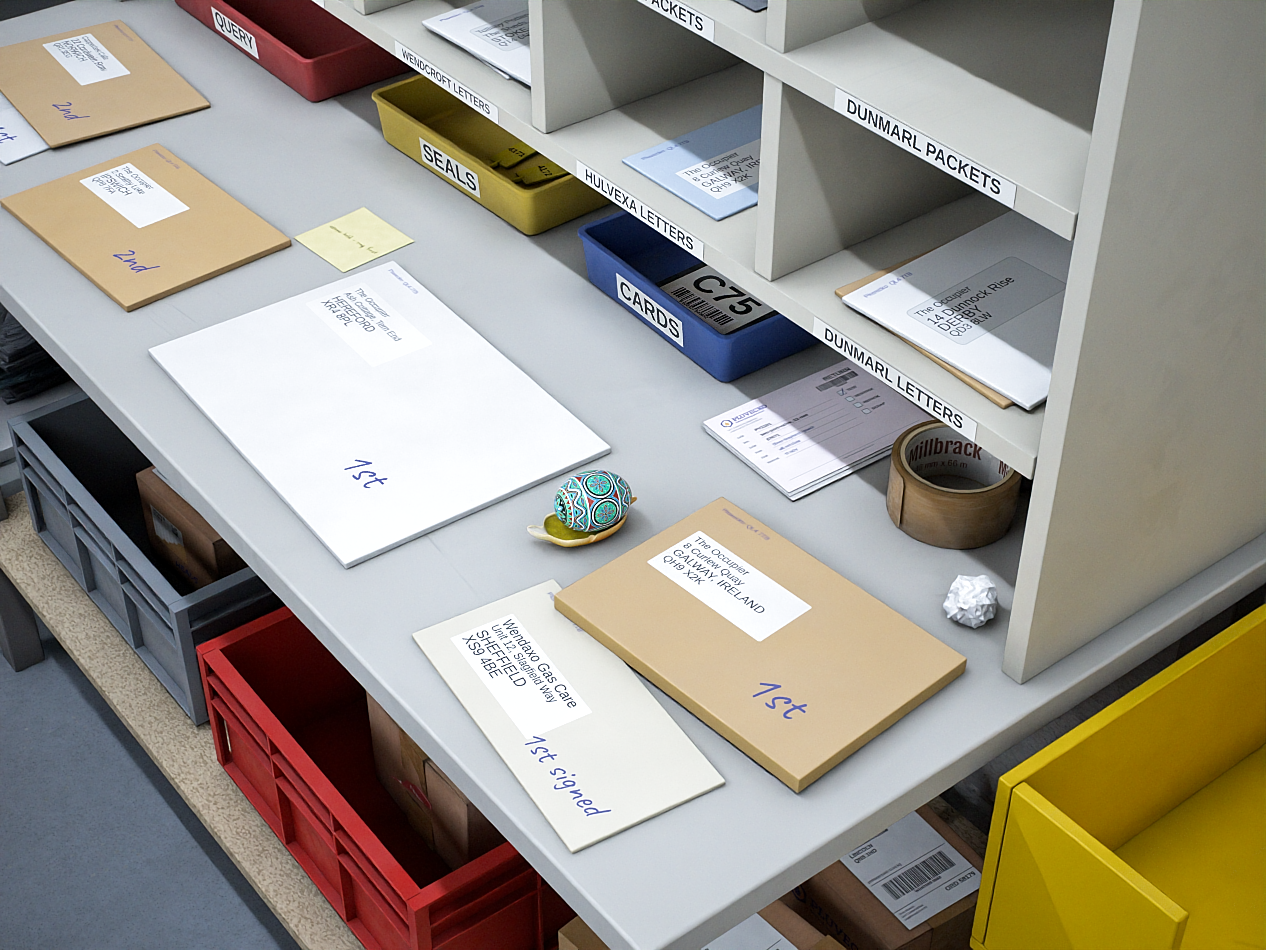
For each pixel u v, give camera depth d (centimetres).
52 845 219.6
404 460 144.6
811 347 157.3
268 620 189.9
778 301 131.7
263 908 212.7
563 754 121.6
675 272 165.4
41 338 160.8
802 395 151.5
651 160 144.4
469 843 178.2
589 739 122.6
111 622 212.7
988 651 129.6
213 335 157.5
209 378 152.8
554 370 154.8
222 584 194.1
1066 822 120.5
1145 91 101.2
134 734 202.6
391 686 126.8
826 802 119.1
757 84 154.6
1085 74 119.2
